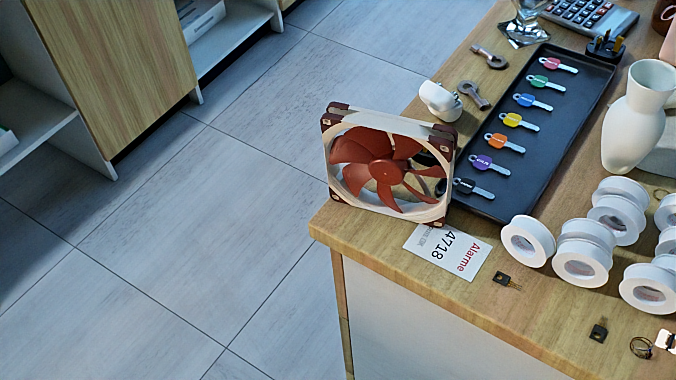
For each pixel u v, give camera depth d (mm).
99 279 1796
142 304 1737
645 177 749
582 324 636
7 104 1810
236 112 2197
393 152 674
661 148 774
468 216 728
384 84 2244
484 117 827
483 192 741
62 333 1694
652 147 704
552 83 851
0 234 1918
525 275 675
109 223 1921
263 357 1618
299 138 2101
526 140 793
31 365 1641
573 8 937
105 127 1873
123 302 1744
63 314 1731
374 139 659
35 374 1625
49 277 1810
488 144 792
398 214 731
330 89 2244
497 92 855
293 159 2043
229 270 1790
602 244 640
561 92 843
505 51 907
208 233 1876
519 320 642
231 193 1968
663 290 604
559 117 815
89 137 1877
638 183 675
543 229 647
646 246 689
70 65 1678
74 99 1742
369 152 685
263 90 2261
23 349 1671
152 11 1840
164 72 1985
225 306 1718
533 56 878
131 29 1802
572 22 921
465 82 861
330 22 2490
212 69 2281
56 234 1908
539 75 862
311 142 2086
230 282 1765
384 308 797
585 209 725
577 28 916
